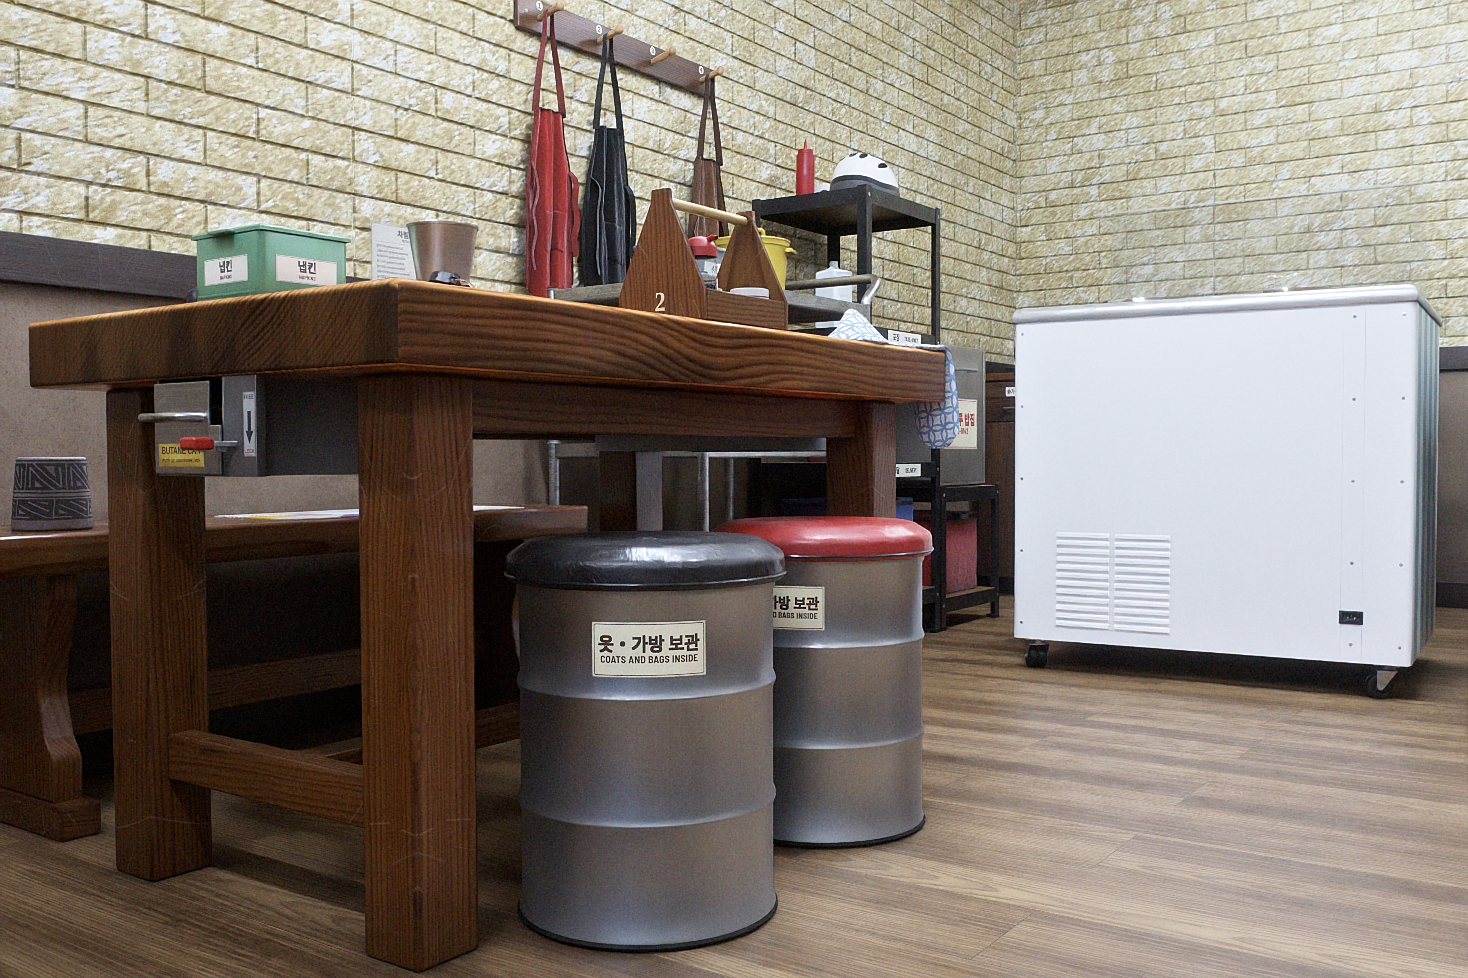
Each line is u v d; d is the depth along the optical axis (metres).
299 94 2.544
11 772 1.925
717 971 1.374
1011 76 5.353
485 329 1.347
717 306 1.683
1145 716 2.689
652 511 2.481
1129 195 5.136
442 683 1.387
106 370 1.552
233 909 1.564
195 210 2.366
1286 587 2.935
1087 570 3.176
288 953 1.426
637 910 1.427
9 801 1.915
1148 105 5.081
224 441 1.401
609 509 2.472
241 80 2.439
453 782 1.402
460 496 1.403
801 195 3.680
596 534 1.591
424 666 1.366
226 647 2.434
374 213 2.699
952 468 4.113
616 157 3.229
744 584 1.449
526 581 1.456
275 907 1.571
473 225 1.473
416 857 1.364
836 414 2.103
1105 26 5.169
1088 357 3.161
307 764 1.509
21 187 2.111
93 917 1.537
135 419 1.646
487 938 1.470
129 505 1.660
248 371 1.391
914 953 1.421
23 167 2.114
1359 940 1.449
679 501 3.564
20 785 1.910
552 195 3.042
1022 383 3.253
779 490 3.972
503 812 1.988
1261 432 2.954
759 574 1.467
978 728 2.581
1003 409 4.956
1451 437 4.510
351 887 1.644
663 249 1.690
